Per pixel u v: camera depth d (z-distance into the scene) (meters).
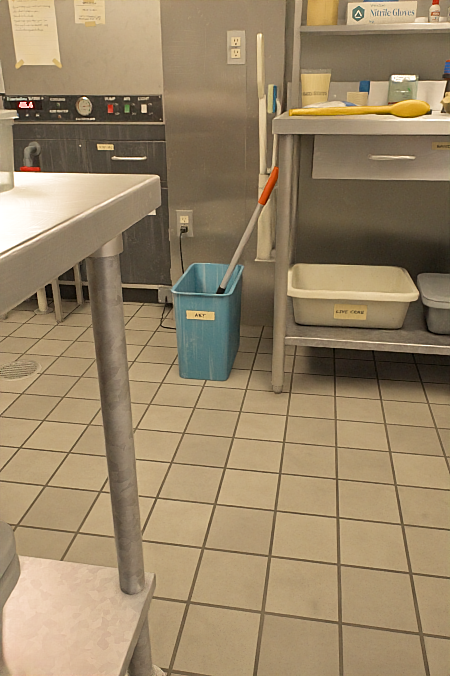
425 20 1.964
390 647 1.087
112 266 0.689
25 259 0.397
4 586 0.715
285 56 2.161
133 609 0.872
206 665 1.056
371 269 2.158
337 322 1.961
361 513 1.431
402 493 1.500
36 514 1.434
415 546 1.327
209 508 1.451
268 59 2.138
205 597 1.197
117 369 0.741
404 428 1.787
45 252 0.425
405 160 1.665
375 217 2.340
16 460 1.644
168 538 1.355
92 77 2.430
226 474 1.579
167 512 1.438
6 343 2.406
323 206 2.357
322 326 1.983
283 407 1.909
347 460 1.635
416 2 1.845
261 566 1.274
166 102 2.261
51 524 1.401
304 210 2.377
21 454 1.671
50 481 1.555
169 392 2.008
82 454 1.670
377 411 1.882
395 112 1.615
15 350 2.341
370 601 1.185
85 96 2.461
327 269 2.180
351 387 2.034
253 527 1.387
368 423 1.815
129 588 0.892
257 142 2.263
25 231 0.430
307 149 2.280
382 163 1.679
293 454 1.663
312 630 1.122
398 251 2.379
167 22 2.146
